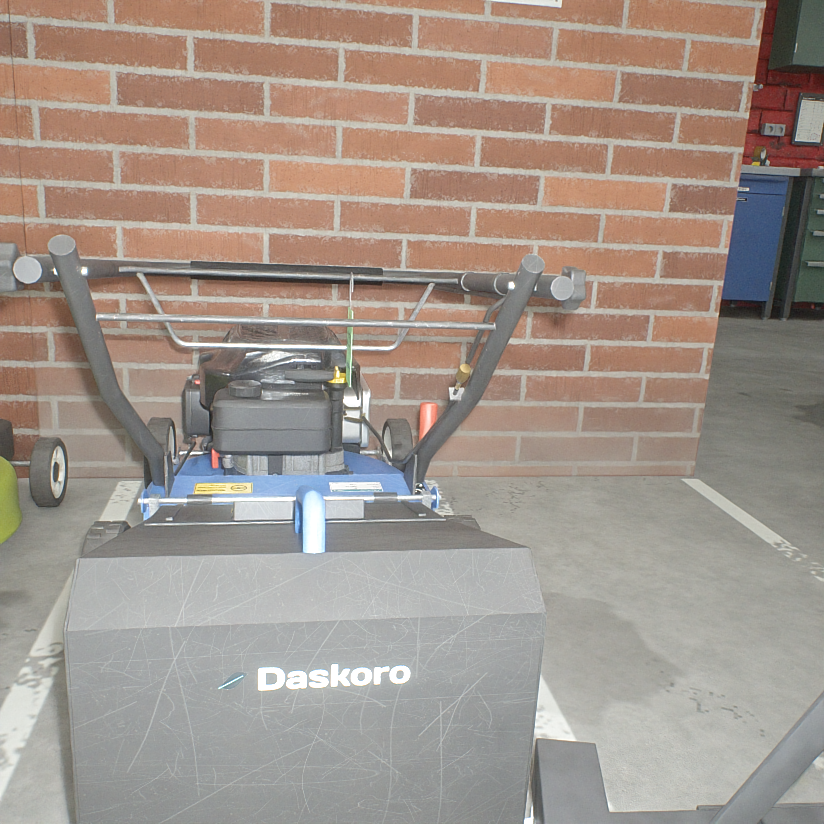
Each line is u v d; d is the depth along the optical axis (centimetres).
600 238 187.4
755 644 128.8
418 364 188.5
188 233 172.8
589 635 128.8
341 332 183.7
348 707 61.4
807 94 535.4
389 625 60.1
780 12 515.4
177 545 68.2
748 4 178.5
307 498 63.9
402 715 62.4
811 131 543.4
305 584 60.9
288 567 61.7
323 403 121.8
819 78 536.1
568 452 200.1
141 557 60.7
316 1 164.8
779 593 146.4
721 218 190.5
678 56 178.6
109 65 162.2
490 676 62.8
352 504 89.2
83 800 59.9
